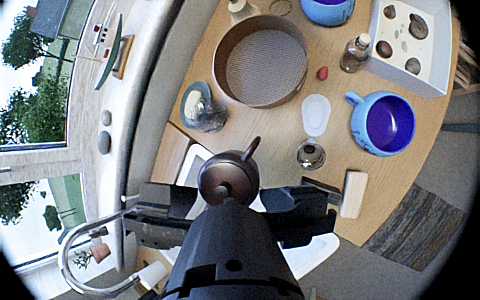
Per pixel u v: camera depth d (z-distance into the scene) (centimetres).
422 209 55.9
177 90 41.9
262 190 17.0
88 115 38.2
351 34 21.6
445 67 9.8
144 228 8.9
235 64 33.5
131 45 30.6
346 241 86.2
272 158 30.4
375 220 19.6
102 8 27.6
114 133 34.8
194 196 16.6
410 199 62.9
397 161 18.3
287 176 28.9
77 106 35.1
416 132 16.3
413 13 12.8
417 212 58.0
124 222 8.9
